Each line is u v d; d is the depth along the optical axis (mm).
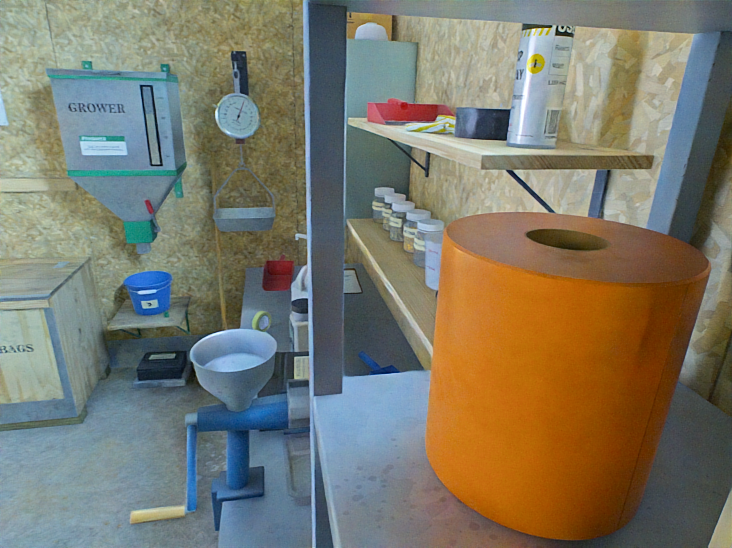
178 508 876
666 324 293
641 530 364
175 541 1893
